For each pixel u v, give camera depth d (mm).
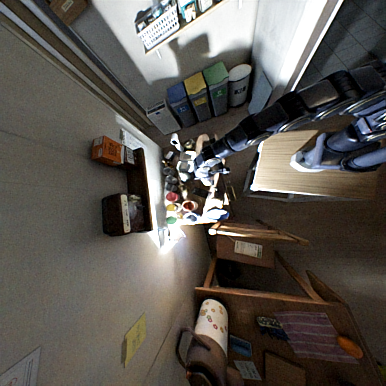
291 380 508
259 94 1231
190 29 997
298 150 592
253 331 591
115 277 354
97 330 283
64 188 304
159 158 859
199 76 1281
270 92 1075
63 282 256
